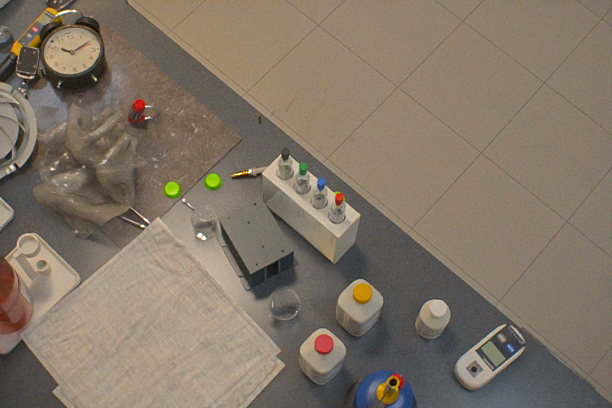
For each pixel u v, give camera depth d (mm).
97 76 1862
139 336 1682
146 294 1712
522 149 2821
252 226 1682
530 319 2625
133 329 1687
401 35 2966
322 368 1566
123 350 1672
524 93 2892
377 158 2808
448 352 1679
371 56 2937
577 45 2958
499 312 1707
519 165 2801
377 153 2814
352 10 2999
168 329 1687
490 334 1662
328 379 1635
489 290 2657
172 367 1661
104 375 1655
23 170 1807
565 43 2960
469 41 2960
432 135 2837
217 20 2983
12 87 1793
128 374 1656
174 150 1821
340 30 2971
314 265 1739
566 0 3021
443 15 2995
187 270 1729
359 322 1606
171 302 1706
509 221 2735
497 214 2743
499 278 2670
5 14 1939
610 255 2696
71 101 1860
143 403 1636
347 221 1633
